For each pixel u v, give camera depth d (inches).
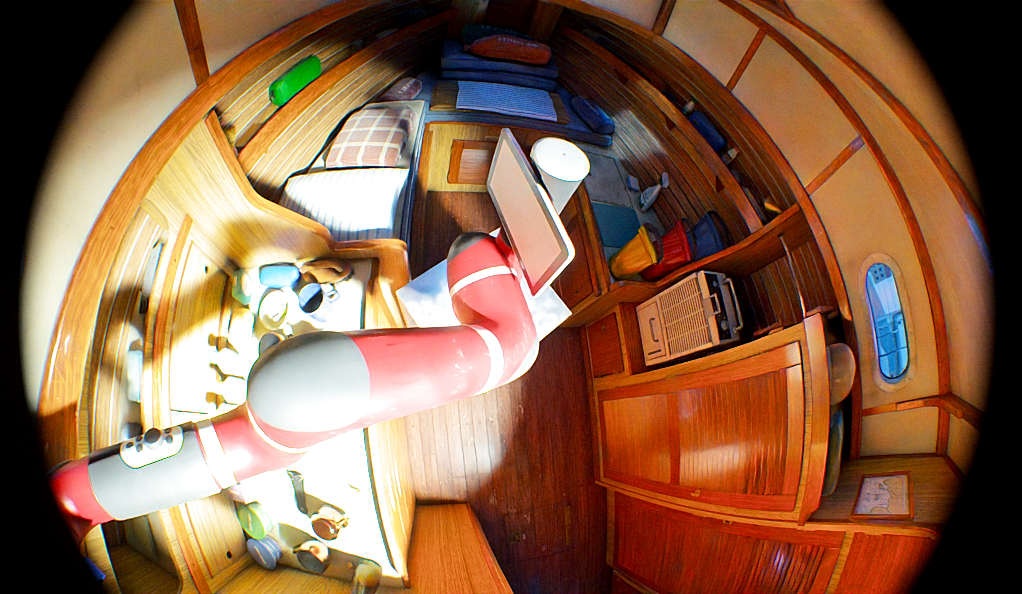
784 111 14.95
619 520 51.68
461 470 55.30
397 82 44.92
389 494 26.28
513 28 53.50
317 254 26.69
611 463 53.80
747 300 45.39
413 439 55.07
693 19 16.38
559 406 64.13
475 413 59.68
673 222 56.66
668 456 38.00
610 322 56.85
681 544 31.58
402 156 39.13
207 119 6.25
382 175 33.33
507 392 62.51
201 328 17.08
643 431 45.01
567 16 47.47
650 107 48.36
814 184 16.38
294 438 7.54
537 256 18.02
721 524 25.06
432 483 53.01
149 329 8.00
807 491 11.63
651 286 46.63
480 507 53.46
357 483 22.55
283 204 28.66
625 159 61.19
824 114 9.04
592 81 57.08
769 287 39.90
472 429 58.52
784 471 16.53
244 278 22.77
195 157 8.08
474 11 46.19
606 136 59.25
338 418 8.44
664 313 45.95
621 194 58.12
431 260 67.27
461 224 71.82
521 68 52.66
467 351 14.74
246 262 23.94
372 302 27.09
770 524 15.15
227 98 12.33
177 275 12.15
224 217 15.73
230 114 14.59
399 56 43.47
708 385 31.87
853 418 13.22
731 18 11.02
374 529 21.25
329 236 24.65
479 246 21.64
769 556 13.45
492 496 54.82
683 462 34.50
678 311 42.67
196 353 15.78
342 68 23.89
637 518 45.79
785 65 9.74
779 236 27.57
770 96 15.53
